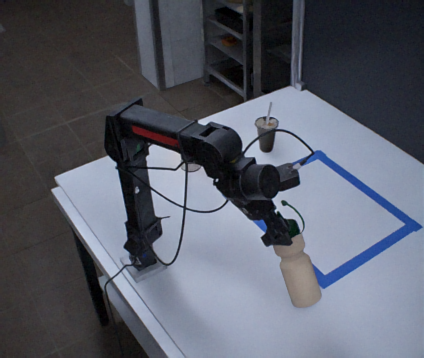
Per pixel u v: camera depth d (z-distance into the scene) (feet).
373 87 5.861
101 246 4.941
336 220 5.062
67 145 10.334
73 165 9.849
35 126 10.903
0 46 14.034
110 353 6.801
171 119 3.557
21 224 8.699
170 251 4.853
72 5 15.961
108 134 3.780
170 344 4.114
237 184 3.300
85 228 5.128
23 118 11.163
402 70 5.409
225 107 11.116
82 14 15.339
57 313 7.308
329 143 5.986
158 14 10.732
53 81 12.320
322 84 6.577
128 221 4.336
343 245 4.815
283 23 9.501
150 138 3.608
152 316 4.325
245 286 4.514
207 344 4.091
